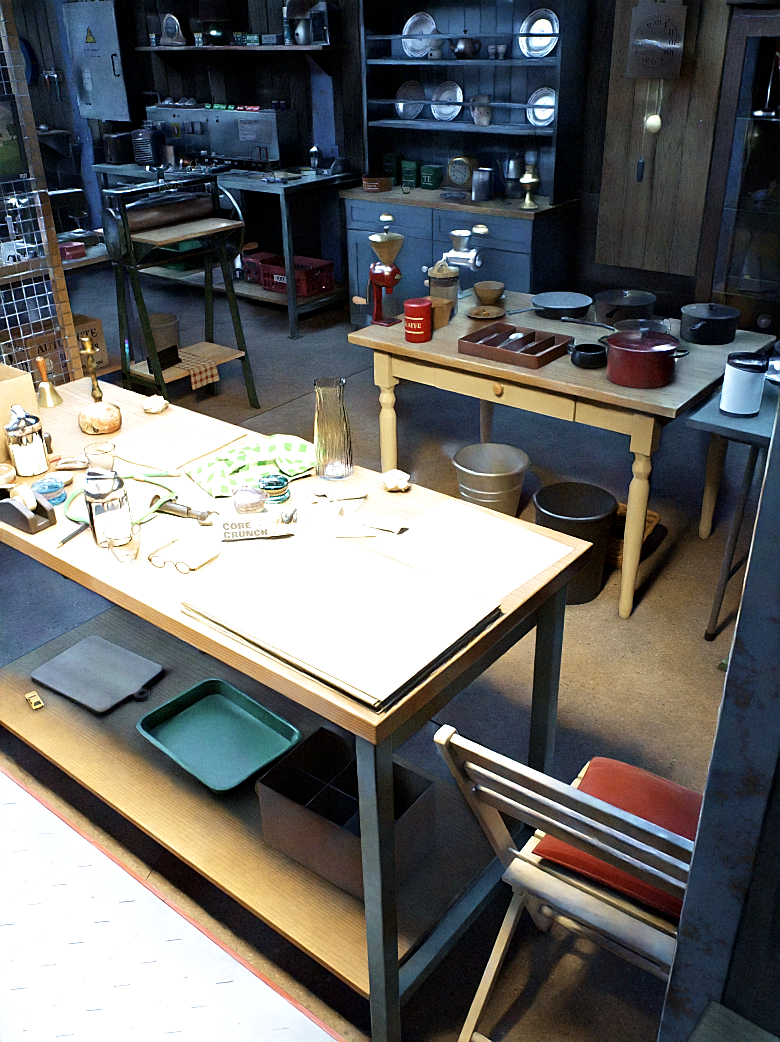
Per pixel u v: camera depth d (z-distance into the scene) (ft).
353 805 6.165
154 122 20.889
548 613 5.632
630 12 14.245
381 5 16.643
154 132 19.658
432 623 4.661
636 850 4.011
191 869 7.034
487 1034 5.839
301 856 6.184
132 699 7.801
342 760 6.603
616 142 15.170
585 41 14.847
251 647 4.632
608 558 10.696
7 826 6.654
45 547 5.598
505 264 15.799
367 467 13.280
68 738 7.392
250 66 19.528
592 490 10.128
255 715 7.511
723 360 9.385
